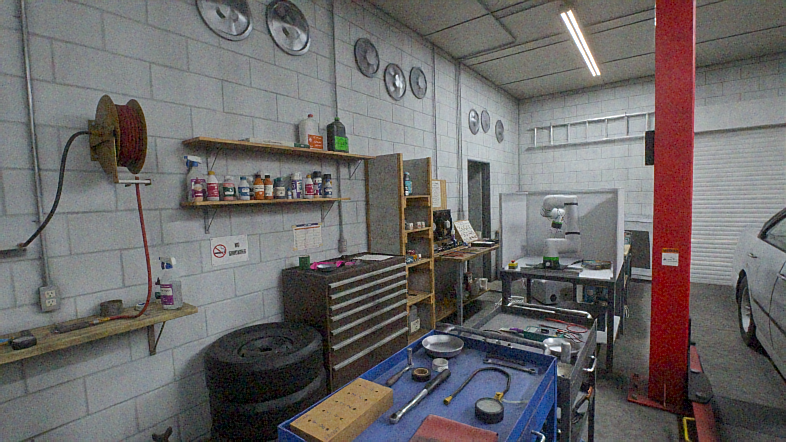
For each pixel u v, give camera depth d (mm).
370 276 2661
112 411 1796
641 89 5819
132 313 1736
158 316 1679
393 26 3683
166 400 2004
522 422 834
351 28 3174
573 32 3958
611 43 4448
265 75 2484
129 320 1630
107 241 1774
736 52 4805
